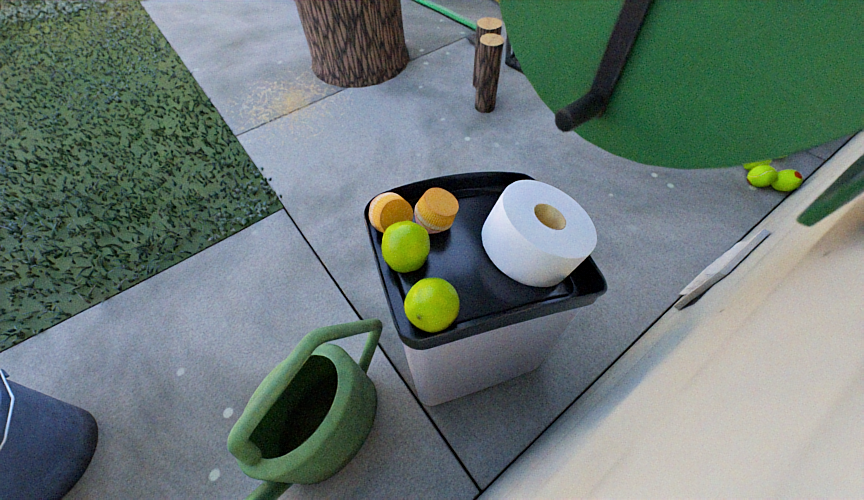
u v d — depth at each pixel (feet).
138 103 4.866
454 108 4.663
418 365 1.833
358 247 3.499
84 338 3.056
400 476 2.454
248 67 5.311
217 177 4.070
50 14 6.268
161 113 4.739
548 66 1.191
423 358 1.713
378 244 1.775
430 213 1.664
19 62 5.446
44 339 3.062
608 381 2.220
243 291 3.262
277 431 2.418
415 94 4.850
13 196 3.966
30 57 5.520
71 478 2.435
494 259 1.705
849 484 0.317
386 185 3.941
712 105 0.875
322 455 1.976
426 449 2.539
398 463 2.496
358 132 4.443
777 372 0.642
